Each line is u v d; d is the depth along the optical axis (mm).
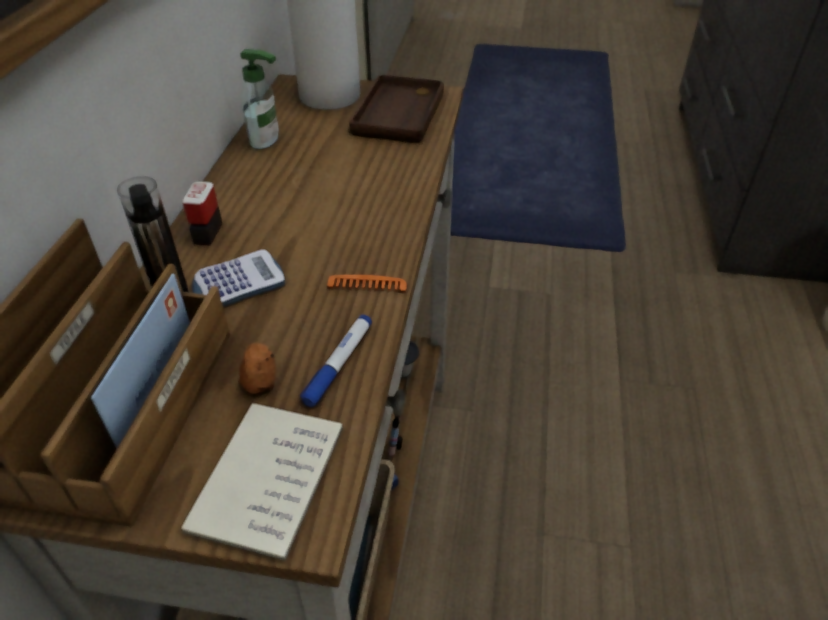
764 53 1889
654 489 1587
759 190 1941
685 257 2206
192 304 772
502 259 2201
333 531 621
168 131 937
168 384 662
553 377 1836
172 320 696
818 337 1942
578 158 2639
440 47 3419
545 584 1424
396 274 882
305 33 1123
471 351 1907
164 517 632
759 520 1528
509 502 1563
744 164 1950
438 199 1136
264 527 614
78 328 657
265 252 897
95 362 692
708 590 1413
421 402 1559
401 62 3292
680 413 1747
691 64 2714
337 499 645
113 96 802
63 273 695
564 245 2248
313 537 617
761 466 1631
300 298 849
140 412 626
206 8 1006
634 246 2248
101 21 764
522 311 2024
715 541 1492
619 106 2958
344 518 630
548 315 2011
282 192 1020
